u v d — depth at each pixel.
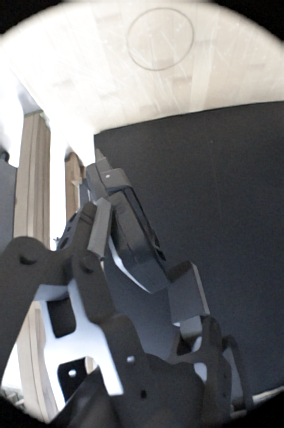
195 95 0.228
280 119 0.231
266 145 0.225
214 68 0.193
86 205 0.090
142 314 0.197
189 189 0.225
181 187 0.227
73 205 1.720
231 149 0.230
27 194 1.100
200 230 0.211
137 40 0.159
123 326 0.054
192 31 0.154
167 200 0.225
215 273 0.197
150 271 0.098
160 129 0.252
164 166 0.237
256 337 0.175
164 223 0.219
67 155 1.830
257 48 0.169
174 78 0.202
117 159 0.249
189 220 0.215
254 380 0.164
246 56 0.179
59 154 1.797
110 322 0.053
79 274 0.059
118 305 0.203
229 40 0.162
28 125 1.247
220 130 0.239
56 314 0.066
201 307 0.107
